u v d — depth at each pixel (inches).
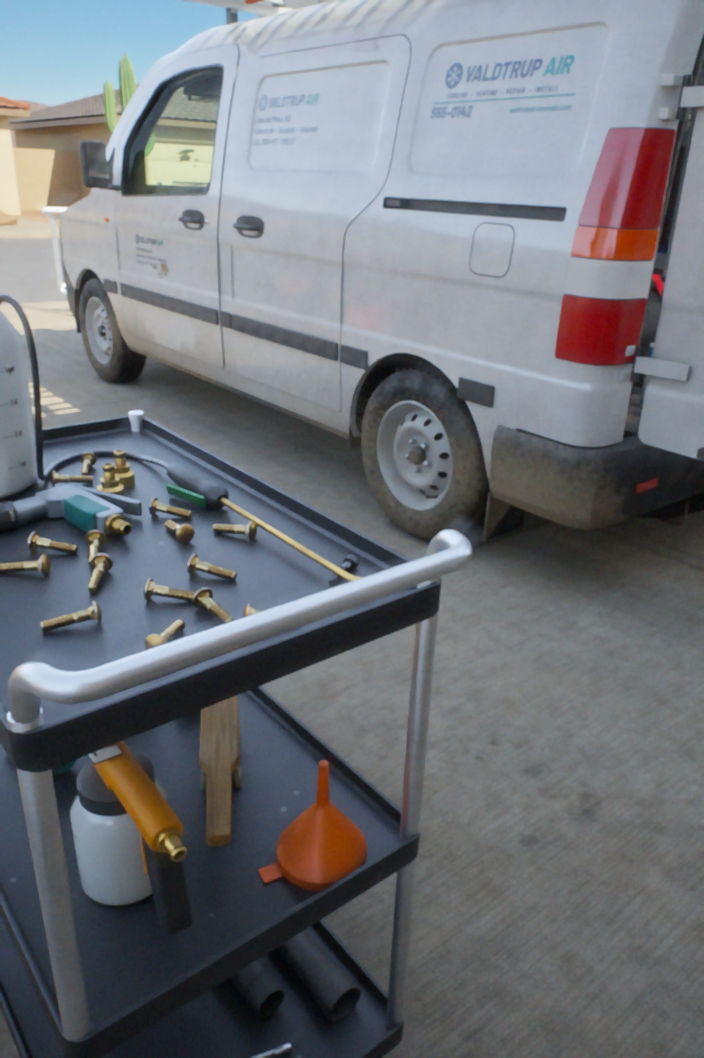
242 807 40.93
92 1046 29.21
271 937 33.76
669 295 85.49
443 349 105.12
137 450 49.76
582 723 80.36
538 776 72.93
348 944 56.26
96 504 38.44
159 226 158.68
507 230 93.07
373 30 108.91
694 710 83.01
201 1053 43.05
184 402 187.95
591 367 88.59
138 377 203.28
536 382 94.11
